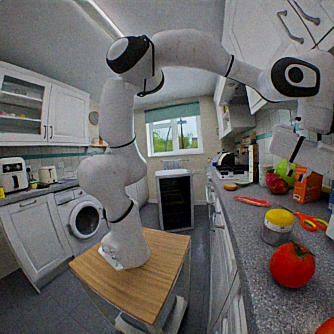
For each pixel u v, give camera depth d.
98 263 0.326
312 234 0.133
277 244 0.150
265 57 0.317
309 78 0.107
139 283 0.262
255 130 1.139
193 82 1.687
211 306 0.383
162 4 0.469
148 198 2.791
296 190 0.285
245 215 0.291
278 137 0.244
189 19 0.607
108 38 0.728
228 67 0.248
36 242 0.580
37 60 0.633
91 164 0.247
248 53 0.438
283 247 0.104
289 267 0.077
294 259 0.079
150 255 0.384
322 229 0.129
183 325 0.407
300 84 0.123
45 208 0.728
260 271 0.117
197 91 1.993
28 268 0.440
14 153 0.754
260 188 0.480
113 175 0.282
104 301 0.561
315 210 0.197
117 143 0.338
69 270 0.787
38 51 0.545
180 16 0.581
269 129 0.842
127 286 0.248
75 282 0.672
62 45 0.620
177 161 2.398
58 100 1.015
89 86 1.438
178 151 2.595
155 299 0.210
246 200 0.367
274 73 0.151
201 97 2.174
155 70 0.283
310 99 0.133
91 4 0.342
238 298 0.150
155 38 0.215
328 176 0.138
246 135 1.440
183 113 2.309
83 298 0.542
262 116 0.928
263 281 0.099
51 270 0.611
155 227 1.721
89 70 1.104
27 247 0.499
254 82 0.249
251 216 0.278
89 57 0.898
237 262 0.171
